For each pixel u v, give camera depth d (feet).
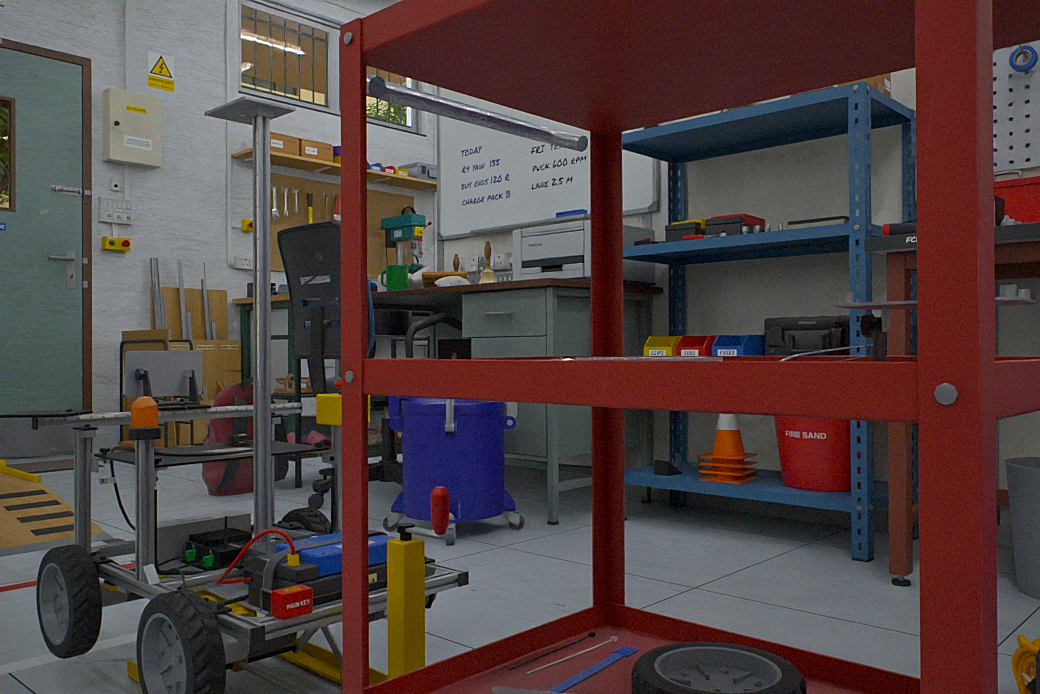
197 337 16.207
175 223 16.012
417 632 3.597
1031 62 7.106
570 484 8.702
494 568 6.841
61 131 14.575
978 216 1.459
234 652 3.632
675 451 9.639
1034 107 7.225
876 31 2.504
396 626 3.580
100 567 4.379
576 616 3.543
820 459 7.466
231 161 16.850
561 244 9.104
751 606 5.795
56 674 4.634
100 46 15.049
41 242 14.333
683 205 9.591
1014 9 2.347
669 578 6.515
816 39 2.566
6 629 5.393
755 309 9.046
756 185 9.039
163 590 3.909
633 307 9.674
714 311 9.380
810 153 8.634
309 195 17.918
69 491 10.748
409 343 9.135
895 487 6.281
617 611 3.658
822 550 7.394
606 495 3.711
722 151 9.246
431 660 4.815
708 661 2.978
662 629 3.502
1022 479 5.967
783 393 1.710
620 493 3.660
